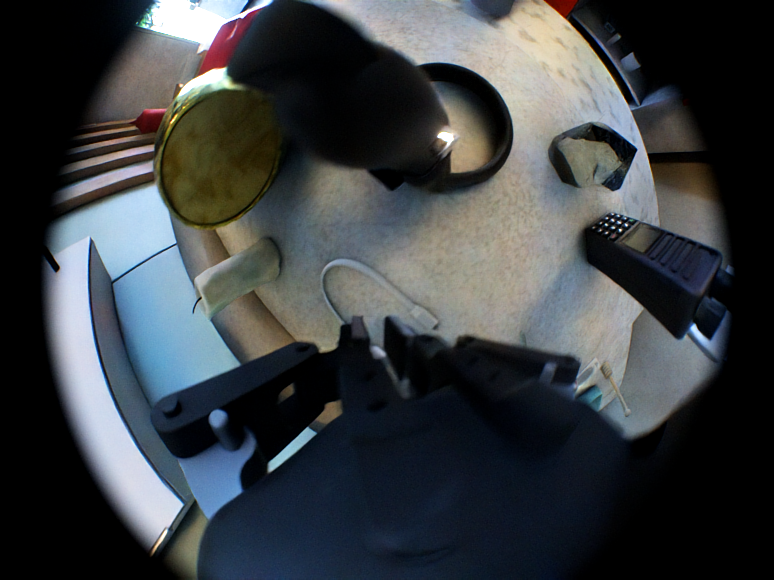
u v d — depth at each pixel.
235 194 0.085
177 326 0.101
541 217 0.102
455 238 0.133
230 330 0.182
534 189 0.095
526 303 0.133
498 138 0.088
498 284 0.136
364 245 0.157
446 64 0.057
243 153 0.069
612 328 0.091
